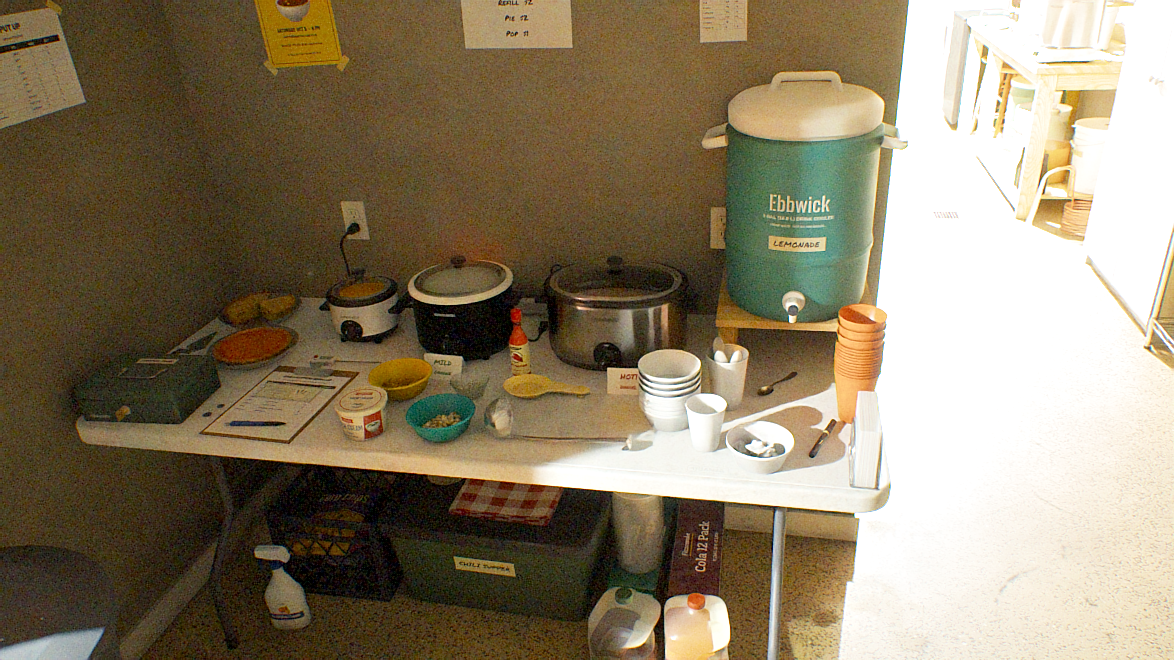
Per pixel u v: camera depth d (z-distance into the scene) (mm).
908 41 7319
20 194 1877
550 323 2061
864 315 1754
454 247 2411
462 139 2260
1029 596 2314
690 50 2034
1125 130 3819
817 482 1622
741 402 1878
